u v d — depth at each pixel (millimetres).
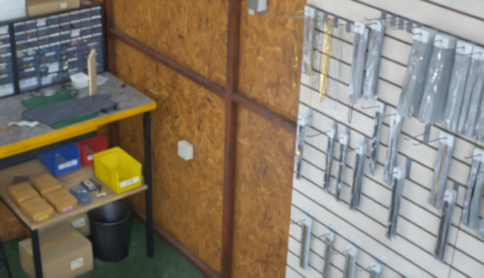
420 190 2613
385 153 2699
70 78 3928
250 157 3427
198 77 3541
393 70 2566
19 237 4281
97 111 3587
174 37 3659
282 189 3303
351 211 2925
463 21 2289
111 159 4034
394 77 2570
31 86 3824
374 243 2869
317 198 3067
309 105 2878
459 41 2278
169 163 4023
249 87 3294
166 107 3893
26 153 3385
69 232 4047
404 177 2609
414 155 2592
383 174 2735
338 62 2706
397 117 2570
